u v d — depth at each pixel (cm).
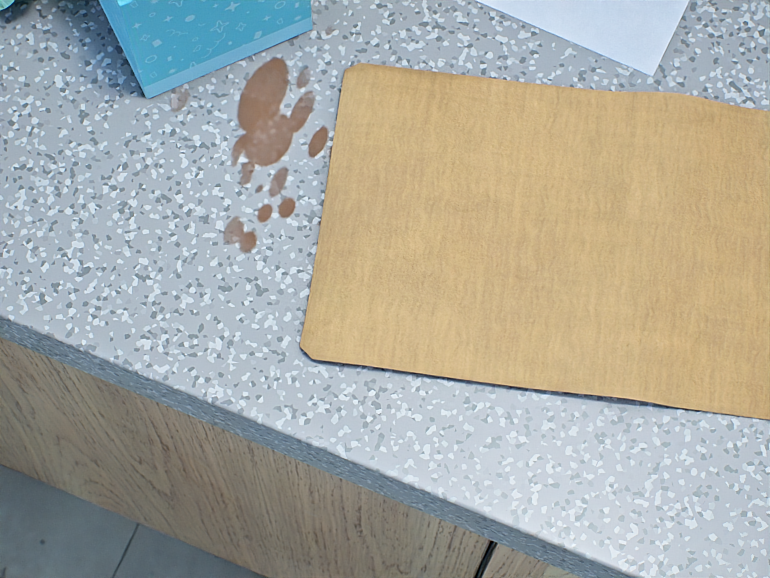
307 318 61.0
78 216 62.9
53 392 94.8
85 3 66.2
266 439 62.4
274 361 61.0
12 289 61.8
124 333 61.3
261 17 62.9
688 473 59.7
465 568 92.9
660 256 61.5
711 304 61.5
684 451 59.9
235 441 86.1
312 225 62.9
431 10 66.3
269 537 112.7
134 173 63.6
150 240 62.6
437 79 64.6
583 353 60.3
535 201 62.8
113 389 86.6
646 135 63.5
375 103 63.9
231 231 62.7
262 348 61.1
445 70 65.3
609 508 59.2
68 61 65.3
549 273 61.6
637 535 58.8
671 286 61.3
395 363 60.3
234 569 148.8
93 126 64.3
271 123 64.3
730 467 59.8
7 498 150.8
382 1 66.4
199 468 98.4
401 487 60.4
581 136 63.9
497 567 88.7
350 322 60.4
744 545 58.7
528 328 60.7
